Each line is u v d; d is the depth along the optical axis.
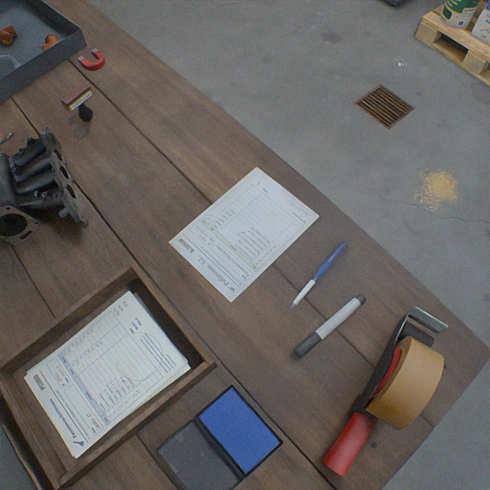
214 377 0.556
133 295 0.602
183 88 0.799
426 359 0.444
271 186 0.690
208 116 0.763
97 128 0.757
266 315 0.595
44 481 0.493
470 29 2.030
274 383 0.552
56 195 0.621
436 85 2.021
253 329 0.586
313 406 0.538
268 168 0.708
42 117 0.776
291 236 0.648
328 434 0.521
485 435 1.287
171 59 2.112
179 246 0.643
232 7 2.325
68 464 0.498
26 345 0.530
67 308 0.600
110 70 0.831
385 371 0.469
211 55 2.120
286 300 0.605
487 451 1.264
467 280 1.541
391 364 0.472
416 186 1.735
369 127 1.883
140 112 0.772
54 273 0.626
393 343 0.527
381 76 2.043
